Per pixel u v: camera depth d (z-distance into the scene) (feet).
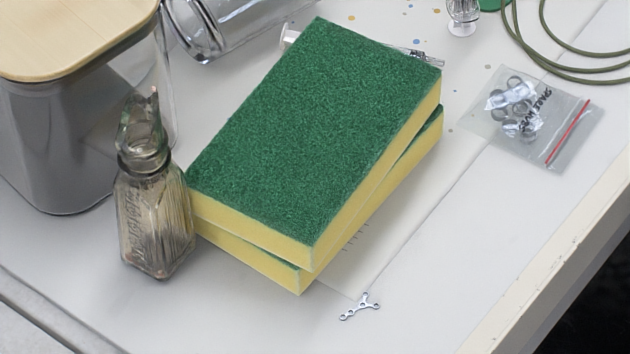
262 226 3.103
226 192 3.127
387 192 3.343
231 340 3.140
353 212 3.187
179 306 3.194
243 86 3.566
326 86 3.302
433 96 3.340
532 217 3.316
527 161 3.412
